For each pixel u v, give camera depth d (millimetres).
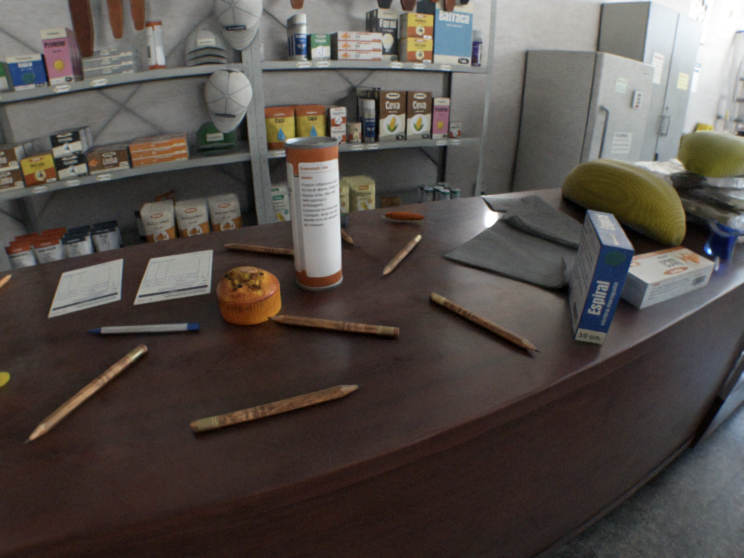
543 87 2219
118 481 255
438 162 2386
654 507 1048
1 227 1525
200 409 330
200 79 1664
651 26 2067
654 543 941
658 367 579
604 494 848
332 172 459
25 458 258
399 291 520
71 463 262
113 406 323
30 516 217
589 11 2309
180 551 306
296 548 373
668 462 1085
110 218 1759
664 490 1098
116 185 1708
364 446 303
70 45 1121
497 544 647
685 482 1111
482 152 2005
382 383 367
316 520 360
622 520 1027
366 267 580
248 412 317
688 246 683
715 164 678
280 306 480
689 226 792
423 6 1660
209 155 1536
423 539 487
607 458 687
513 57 2257
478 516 527
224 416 312
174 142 1421
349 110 2025
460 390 359
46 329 420
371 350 411
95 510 230
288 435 310
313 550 388
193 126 1747
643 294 471
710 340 683
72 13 1030
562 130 2170
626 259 365
